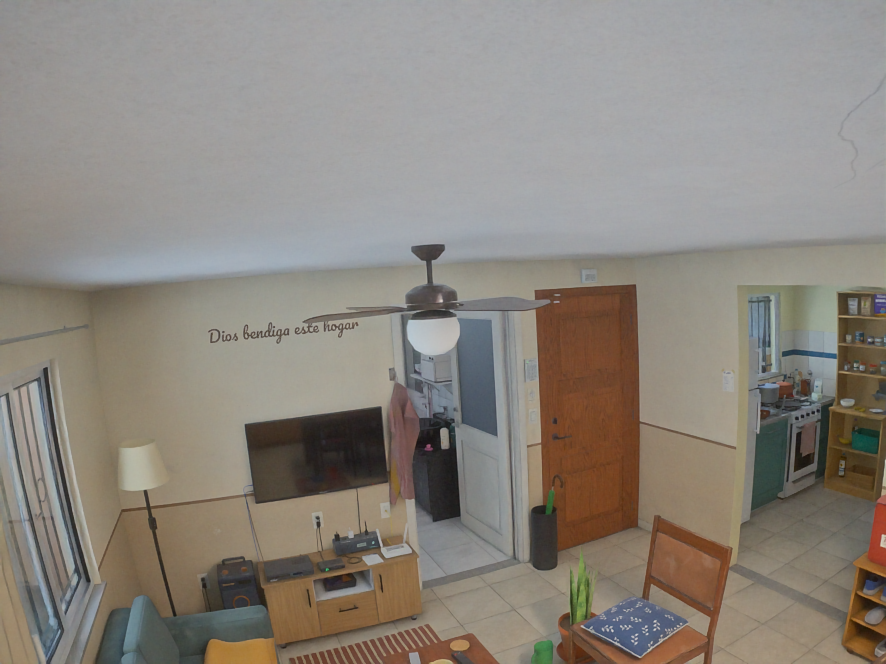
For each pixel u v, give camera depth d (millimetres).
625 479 4710
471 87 422
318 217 1113
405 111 475
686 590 2635
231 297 3373
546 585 3966
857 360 4741
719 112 482
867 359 4713
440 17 293
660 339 4394
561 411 4400
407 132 545
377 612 3470
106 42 252
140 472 2634
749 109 463
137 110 371
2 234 744
